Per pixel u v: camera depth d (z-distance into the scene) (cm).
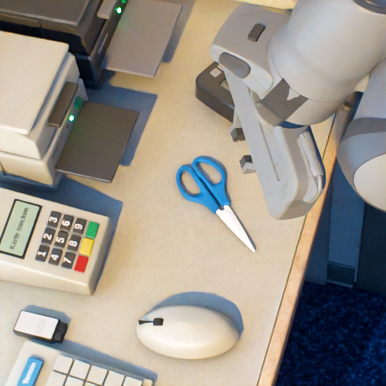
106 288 113.7
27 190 121.3
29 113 110.6
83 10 117.8
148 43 126.0
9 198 114.2
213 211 116.9
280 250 114.3
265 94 93.3
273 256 114.0
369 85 86.1
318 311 190.1
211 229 116.4
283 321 109.8
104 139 119.1
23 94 112.1
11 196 114.3
